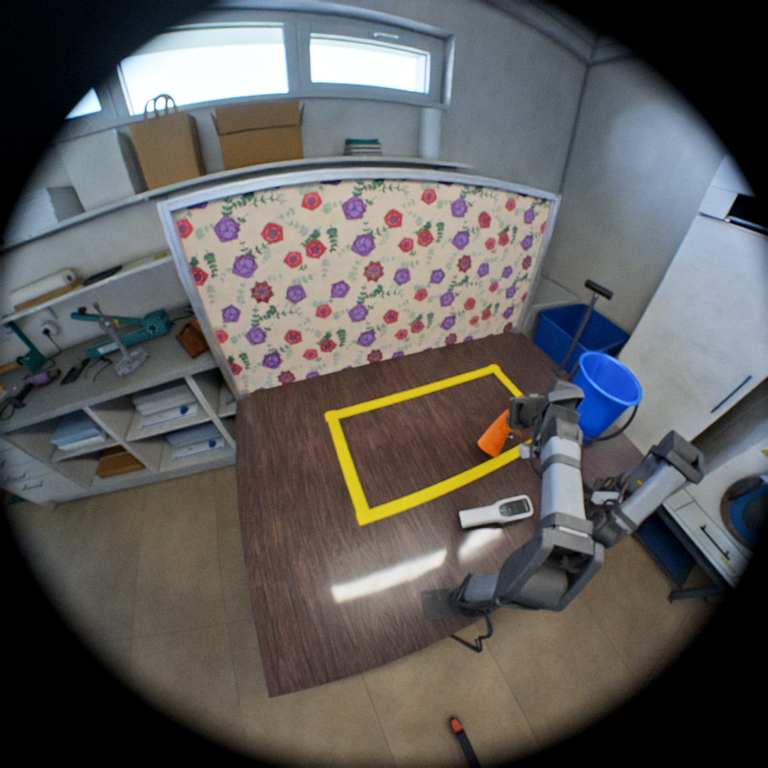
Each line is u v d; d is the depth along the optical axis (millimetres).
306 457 797
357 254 798
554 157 1474
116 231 866
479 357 1178
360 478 752
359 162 1192
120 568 897
